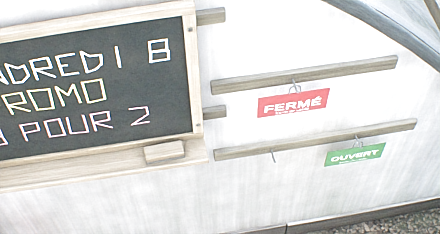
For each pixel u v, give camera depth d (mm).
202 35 1583
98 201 2232
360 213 2705
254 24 1579
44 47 1471
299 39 1659
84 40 1476
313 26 1622
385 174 2457
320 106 1861
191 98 1734
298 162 2240
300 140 2081
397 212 2780
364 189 2538
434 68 1881
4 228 2295
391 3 1777
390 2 1775
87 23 1419
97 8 1438
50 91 1614
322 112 1985
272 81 1771
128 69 1596
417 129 2192
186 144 1907
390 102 2009
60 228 2370
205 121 1919
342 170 2358
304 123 2023
